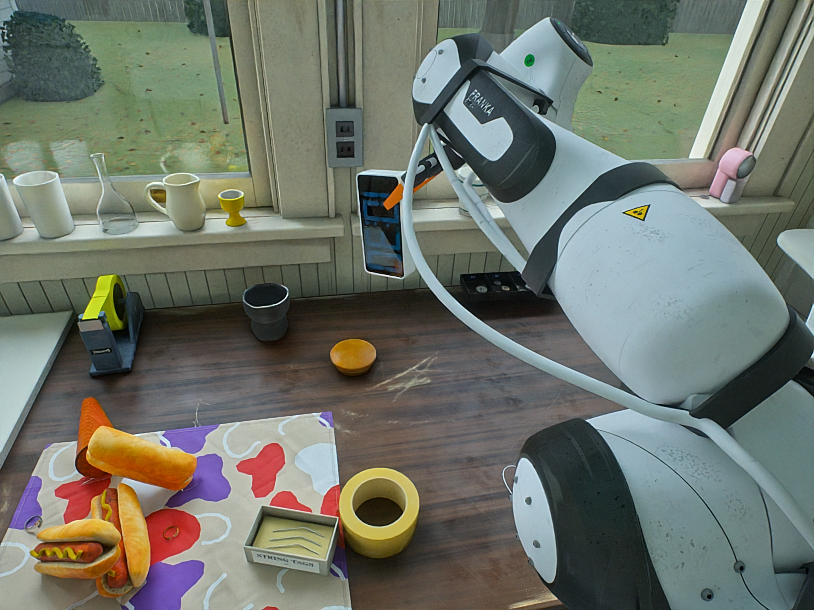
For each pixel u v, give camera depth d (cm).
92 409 83.3
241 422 87.3
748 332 25.1
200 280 116.5
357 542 68.3
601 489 25.5
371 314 113.7
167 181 100.3
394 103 100.1
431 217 113.4
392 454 83.5
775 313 25.5
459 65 46.1
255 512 74.0
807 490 25.4
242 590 65.2
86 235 100.2
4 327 101.8
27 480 76.6
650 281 27.2
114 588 62.2
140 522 67.6
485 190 111.0
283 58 91.6
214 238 104.3
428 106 48.4
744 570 24.6
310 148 102.0
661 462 26.1
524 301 120.5
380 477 74.2
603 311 29.3
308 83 94.8
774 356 25.4
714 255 26.8
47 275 106.9
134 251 107.6
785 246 116.6
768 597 24.4
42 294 110.9
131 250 107.3
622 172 32.7
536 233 36.2
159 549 69.0
